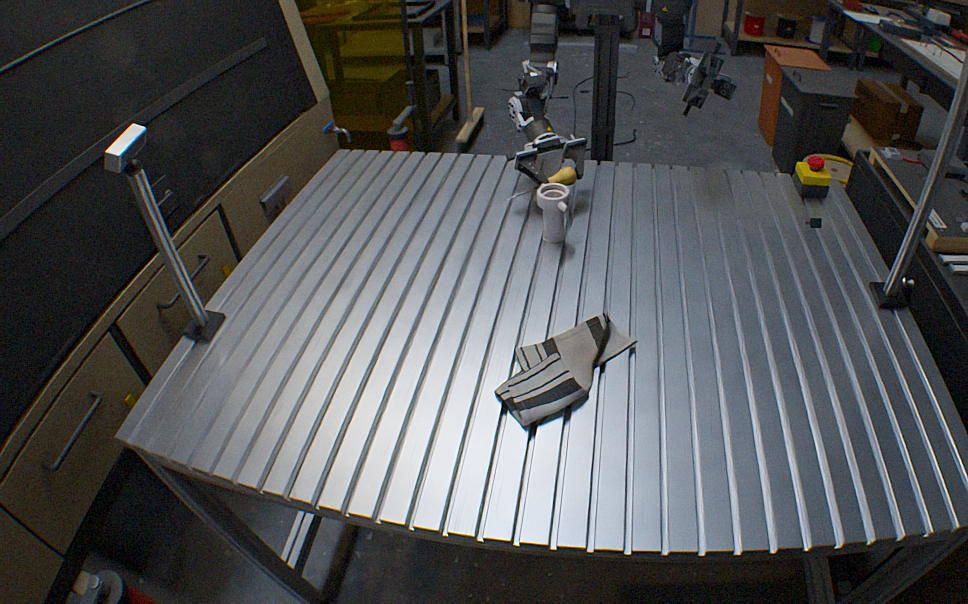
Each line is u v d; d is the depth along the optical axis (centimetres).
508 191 114.5
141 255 87.2
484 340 79.3
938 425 67.1
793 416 69.7
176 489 63.5
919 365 77.3
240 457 56.7
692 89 113.8
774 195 118.7
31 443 52.9
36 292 60.3
